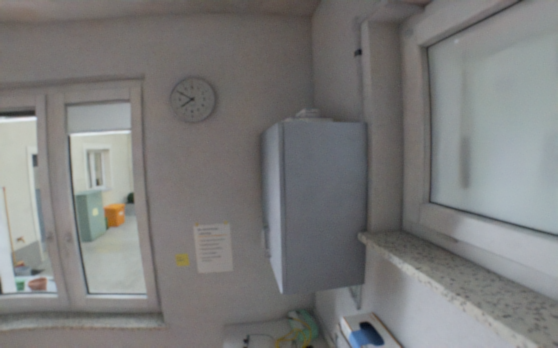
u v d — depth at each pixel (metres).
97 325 1.428
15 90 1.369
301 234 0.948
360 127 0.958
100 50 1.348
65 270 1.511
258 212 1.593
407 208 0.919
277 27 1.527
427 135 0.839
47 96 1.415
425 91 0.826
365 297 1.006
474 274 0.578
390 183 0.964
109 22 1.342
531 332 0.354
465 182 0.701
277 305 1.661
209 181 1.527
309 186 0.939
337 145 0.947
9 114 1.374
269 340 1.452
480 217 0.633
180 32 1.428
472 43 0.630
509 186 0.557
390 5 0.757
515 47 0.508
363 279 1.010
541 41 0.451
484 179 0.633
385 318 0.853
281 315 1.672
